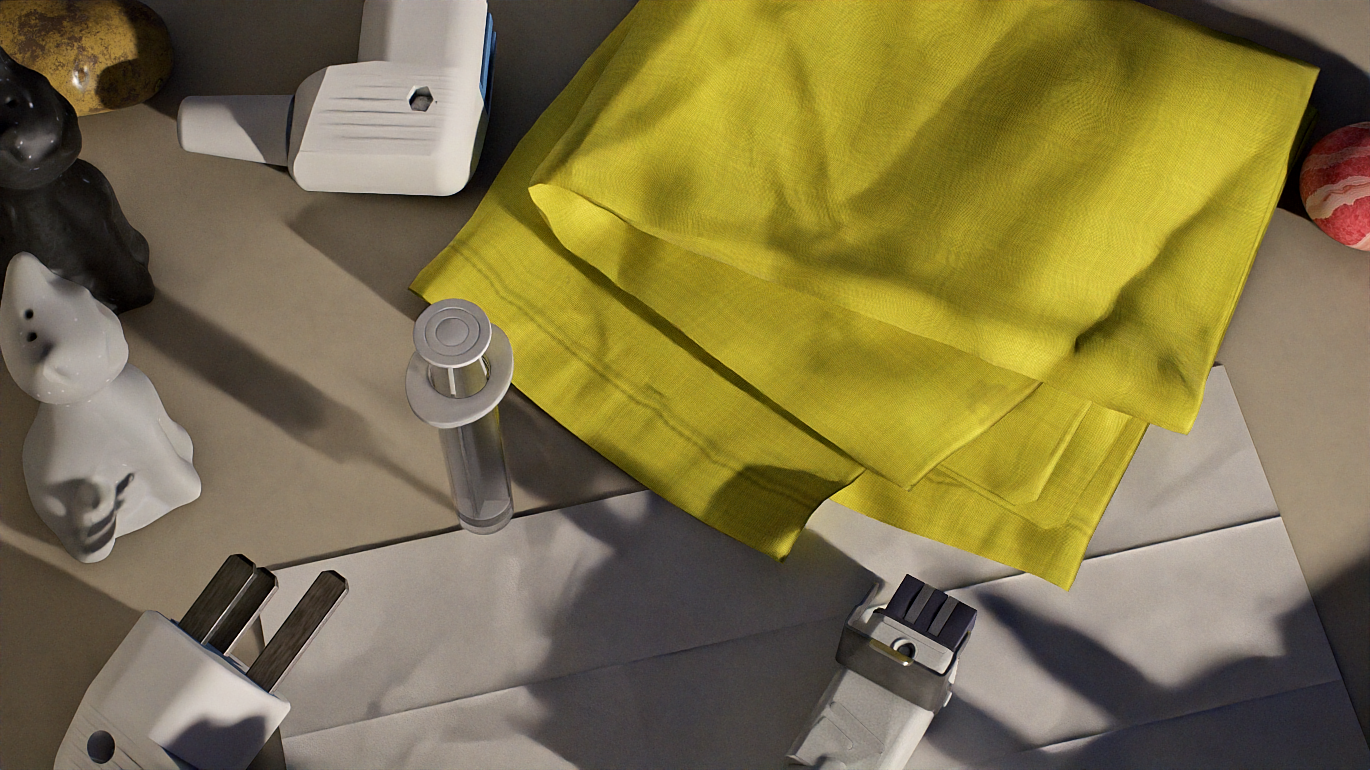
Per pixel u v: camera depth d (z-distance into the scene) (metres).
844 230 0.814
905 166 0.825
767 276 0.805
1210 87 0.830
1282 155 0.821
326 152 0.804
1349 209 0.809
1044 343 0.787
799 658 0.766
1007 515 0.784
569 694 0.762
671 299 0.804
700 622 0.772
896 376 0.789
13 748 0.758
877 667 0.731
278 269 0.831
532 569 0.780
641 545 0.783
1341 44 0.865
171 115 0.859
